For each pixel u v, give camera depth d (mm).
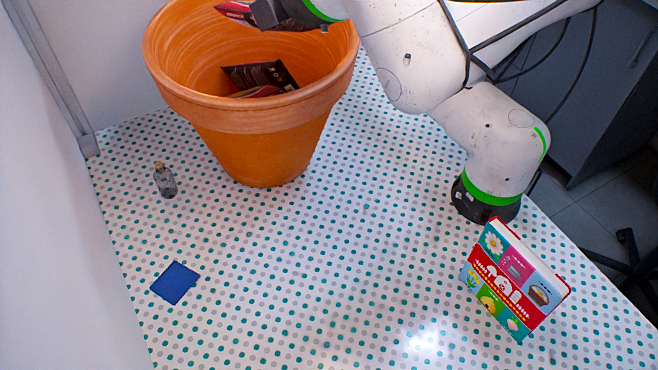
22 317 350
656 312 1689
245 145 909
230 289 952
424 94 538
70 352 426
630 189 2117
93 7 988
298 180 1124
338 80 839
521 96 2089
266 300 940
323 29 629
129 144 1180
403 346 891
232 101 778
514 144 891
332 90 845
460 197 1065
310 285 962
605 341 904
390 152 1184
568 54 1800
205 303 933
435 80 530
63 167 800
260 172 1020
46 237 510
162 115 1244
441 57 522
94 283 656
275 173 1036
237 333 898
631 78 1622
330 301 942
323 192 1104
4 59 679
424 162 1167
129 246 1006
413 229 1049
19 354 318
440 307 940
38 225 499
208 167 1141
